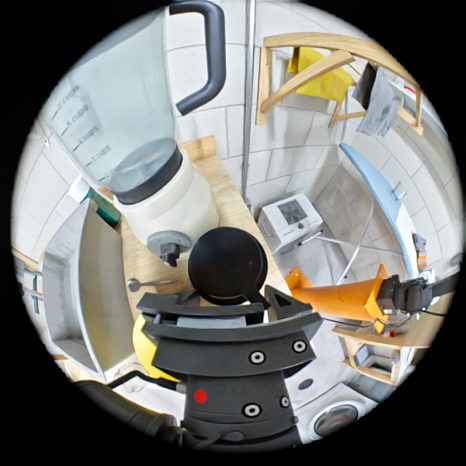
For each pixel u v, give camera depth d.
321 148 0.585
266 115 0.345
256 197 0.787
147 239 0.153
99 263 0.149
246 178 0.560
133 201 0.116
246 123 0.333
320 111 0.356
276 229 0.683
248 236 0.123
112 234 0.221
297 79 0.140
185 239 0.172
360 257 0.861
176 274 0.233
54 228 0.173
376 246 0.665
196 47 0.093
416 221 0.264
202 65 0.147
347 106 0.322
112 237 0.218
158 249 0.164
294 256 1.097
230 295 0.099
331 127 0.437
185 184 0.148
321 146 0.569
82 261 0.104
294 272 1.019
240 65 0.170
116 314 0.135
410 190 0.277
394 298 0.133
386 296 0.158
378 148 0.419
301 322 0.050
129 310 0.179
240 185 0.632
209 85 0.074
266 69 0.184
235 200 0.312
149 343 0.133
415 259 0.176
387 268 0.547
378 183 0.361
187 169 0.146
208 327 0.055
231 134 0.376
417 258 0.170
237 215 0.294
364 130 0.149
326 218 1.225
